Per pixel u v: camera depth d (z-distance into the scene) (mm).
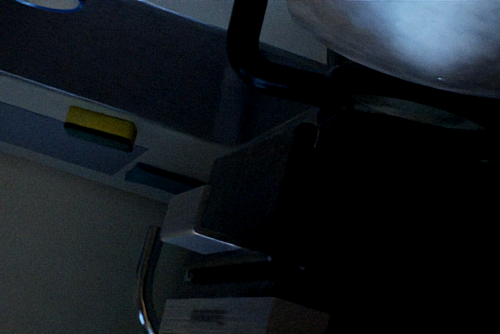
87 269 2368
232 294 594
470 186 560
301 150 564
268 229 562
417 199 552
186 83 1696
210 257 647
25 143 2150
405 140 553
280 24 1125
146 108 1681
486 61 178
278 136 593
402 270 546
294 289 533
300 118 1440
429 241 551
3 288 2325
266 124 1572
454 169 558
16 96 1780
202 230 590
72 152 2108
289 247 570
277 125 1516
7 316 2321
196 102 1698
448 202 556
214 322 607
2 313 2320
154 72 1686
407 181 551
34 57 1649
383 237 545
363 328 538
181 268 2414
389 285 544
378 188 547
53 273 2351
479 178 561
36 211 2356
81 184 2383
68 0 913
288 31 1139
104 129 1726
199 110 1698
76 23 1665
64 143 2042
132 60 1680
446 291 551
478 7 166
